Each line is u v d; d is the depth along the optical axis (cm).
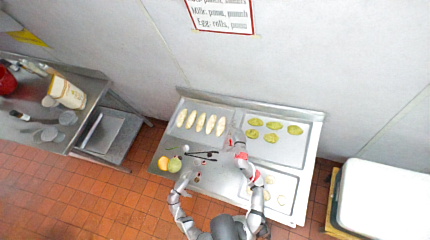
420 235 131.4
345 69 107.6
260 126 159.7
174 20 114.2
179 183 144.4
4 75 212.1
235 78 140.9
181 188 142.4
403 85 107.5
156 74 171.4
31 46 203.4
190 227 131.5
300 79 122.7
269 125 156.5
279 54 110.9
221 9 98.4
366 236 141.8
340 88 120.1
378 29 87.2
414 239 131.2
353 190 144.1
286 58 111.9
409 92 110.4
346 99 126.7
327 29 92.1
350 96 123.5
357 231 137.4
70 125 197.4
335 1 82.3
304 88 128.5
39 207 278.2
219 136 162.6
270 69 122.7
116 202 259.8
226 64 131.2
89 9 131.2
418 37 86.7
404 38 88.1
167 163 158.7
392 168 144.9
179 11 108.0
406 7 79.1
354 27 88.6
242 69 130.5
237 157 118.6
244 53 118.0
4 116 215.0
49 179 290.4
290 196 138.1
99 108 286.0
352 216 139.3
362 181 145.1
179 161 156.3
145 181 261.9
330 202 177.9
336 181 171.9
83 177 281.6
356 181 145.7
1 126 211.0
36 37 184.1
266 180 141.4
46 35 176.4
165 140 172.4
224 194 146.9
